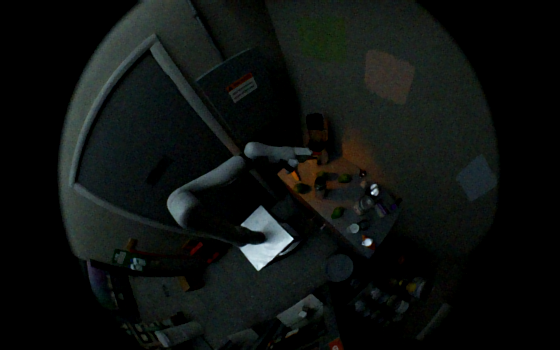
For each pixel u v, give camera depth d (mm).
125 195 452
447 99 156
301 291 1318
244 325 1157
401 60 226
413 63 194
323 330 415
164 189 667
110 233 383
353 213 823
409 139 430
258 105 703
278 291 1379
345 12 209
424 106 269
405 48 175
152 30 146
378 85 393
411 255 905
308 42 456
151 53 226
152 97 363
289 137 1223
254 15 365
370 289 619
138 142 416
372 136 635
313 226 1678
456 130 176
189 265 1374
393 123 461
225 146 885
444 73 108
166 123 489
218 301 1410
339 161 1014
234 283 1533
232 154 919
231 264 1681
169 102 442
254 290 1440
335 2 186
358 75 433
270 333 780
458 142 186
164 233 822
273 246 871
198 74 454
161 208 709
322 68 549
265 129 977
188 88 457
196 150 706
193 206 298
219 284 1555
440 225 419
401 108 374
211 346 871
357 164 936
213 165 858
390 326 335
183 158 670
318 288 1288
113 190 371
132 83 246
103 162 274
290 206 1878
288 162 587
